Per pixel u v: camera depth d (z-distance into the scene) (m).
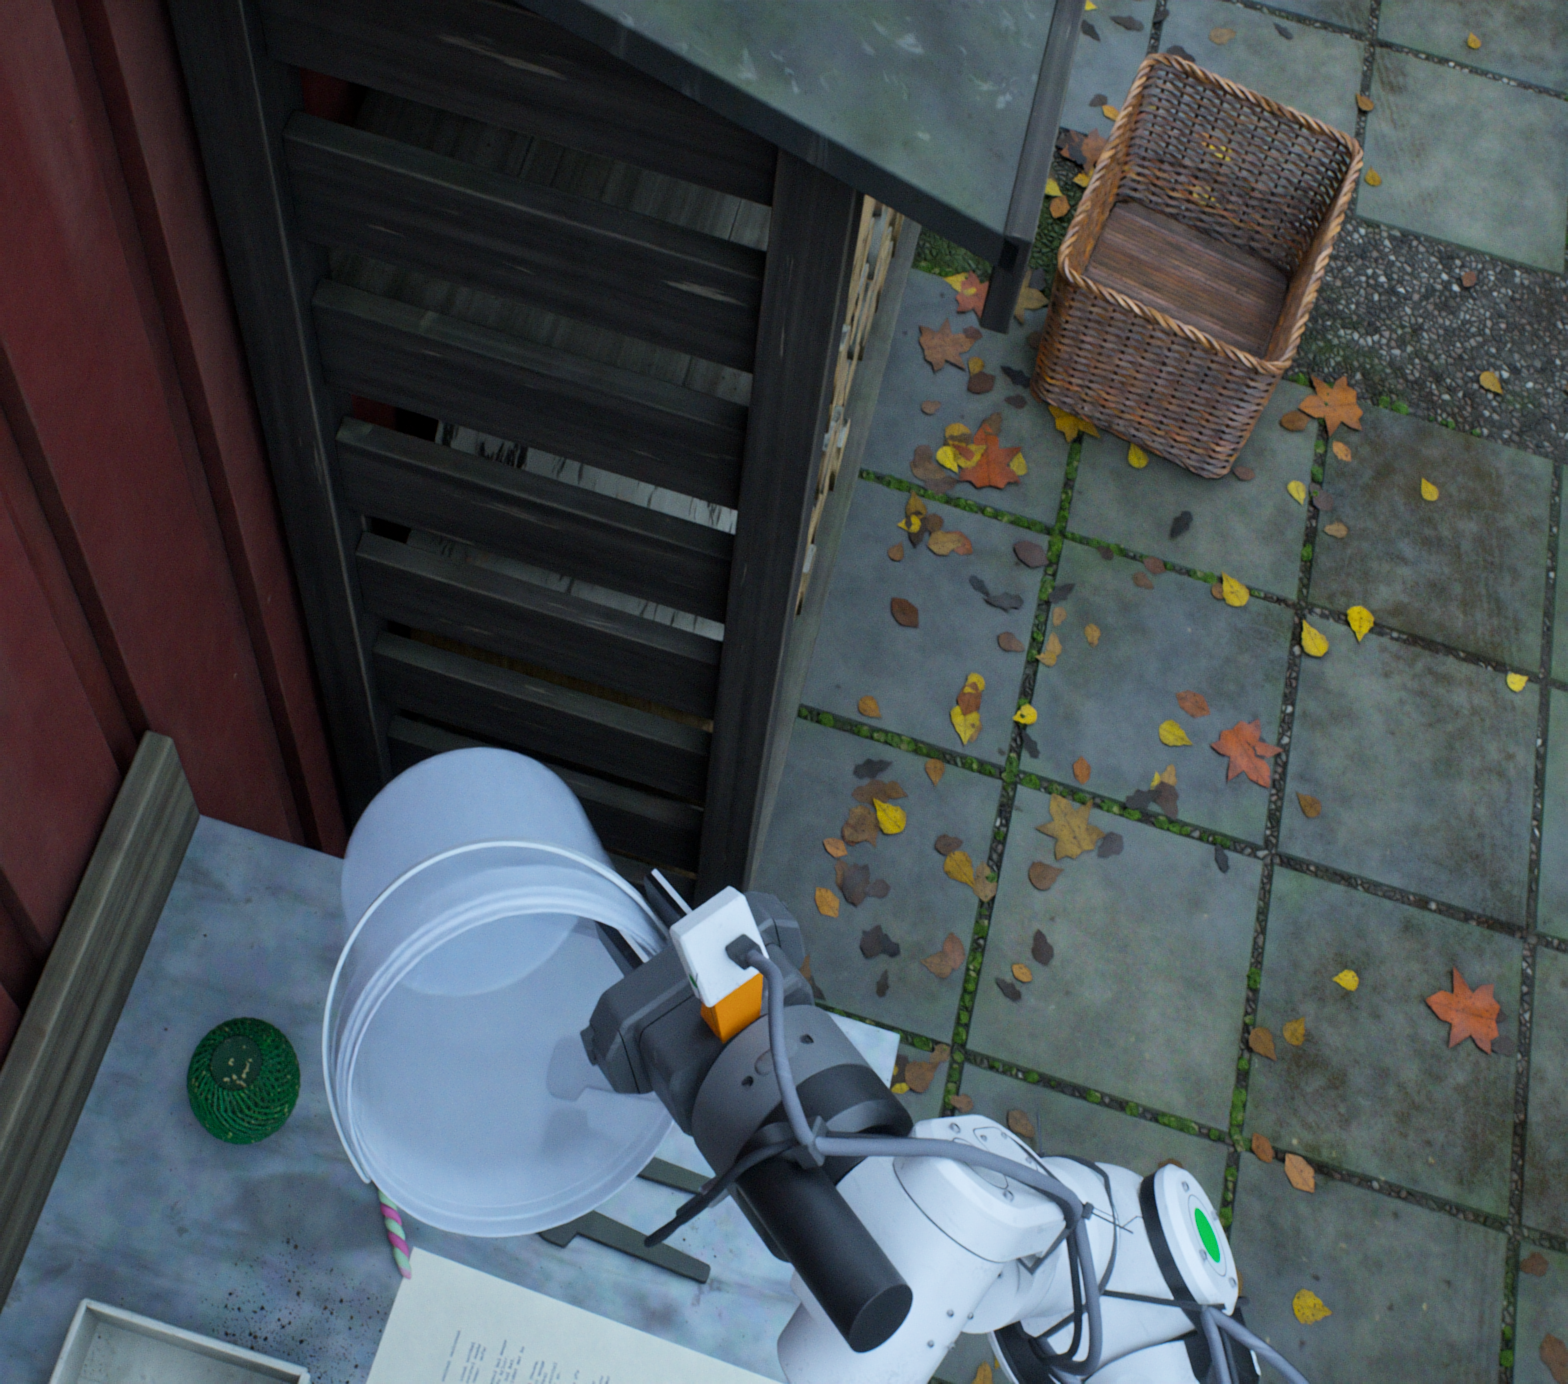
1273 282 2.935
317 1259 1.370
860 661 2.593
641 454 1.408
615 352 1.421
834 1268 0.812
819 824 2.484
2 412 1.123
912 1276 0.836
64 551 1.242
